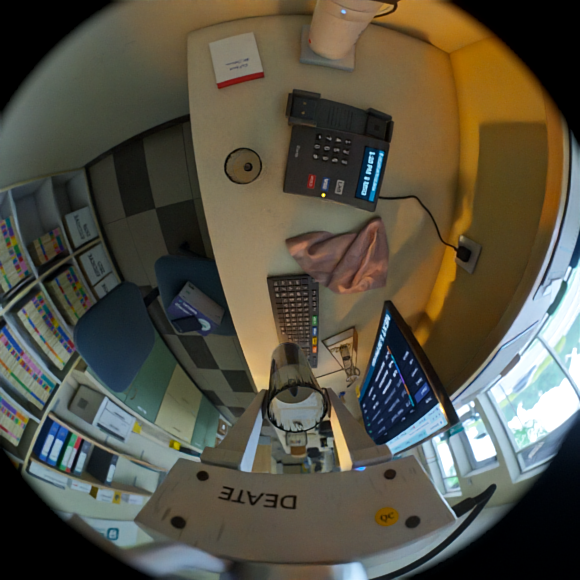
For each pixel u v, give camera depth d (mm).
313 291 504
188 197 1059
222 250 467
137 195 1017
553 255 90
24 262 418
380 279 512
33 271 481
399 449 285
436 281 518
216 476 56
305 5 114
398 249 463
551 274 105
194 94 264
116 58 133
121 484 681
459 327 403
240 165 279
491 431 1132
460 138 278
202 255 1186
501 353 206
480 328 319
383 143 271
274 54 220
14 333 308
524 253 182
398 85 238
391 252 468
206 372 2077
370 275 503
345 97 275
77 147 464
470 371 252
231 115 301
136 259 1275
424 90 229
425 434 209
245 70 237
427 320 568
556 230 72
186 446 1556
